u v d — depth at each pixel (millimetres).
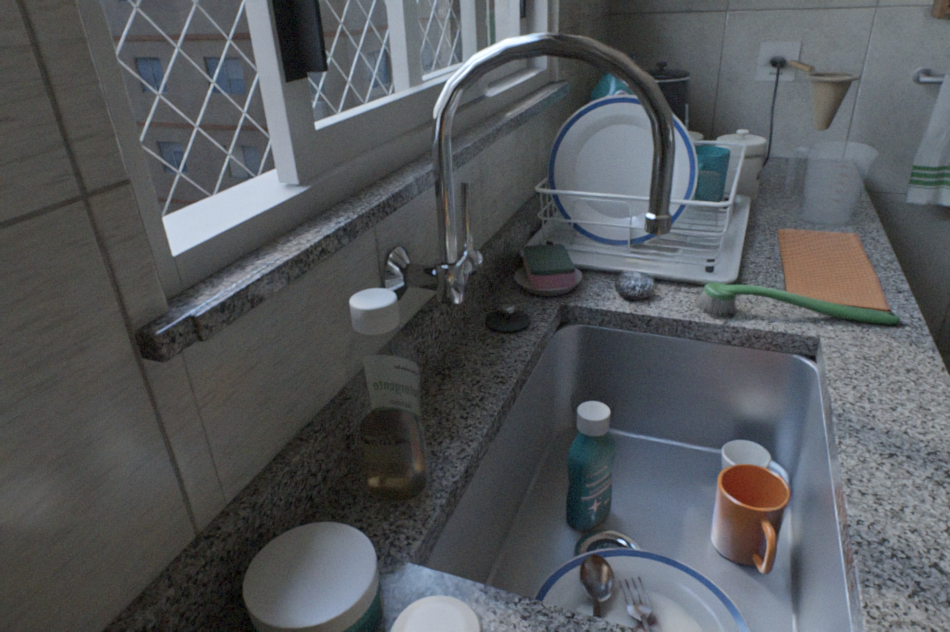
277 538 503
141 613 425
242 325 500
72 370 371
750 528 747
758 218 1224
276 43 527
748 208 1229
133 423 416
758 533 748
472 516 687
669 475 922
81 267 368
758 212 1253
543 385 913
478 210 941
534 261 969
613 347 950
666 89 1401
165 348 409
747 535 753
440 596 440
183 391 452
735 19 1502
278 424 560
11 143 323
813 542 691
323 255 549
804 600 694
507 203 1060
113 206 381
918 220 1551
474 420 709
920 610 480
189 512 476
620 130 1014
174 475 455
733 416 929
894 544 535
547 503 884
